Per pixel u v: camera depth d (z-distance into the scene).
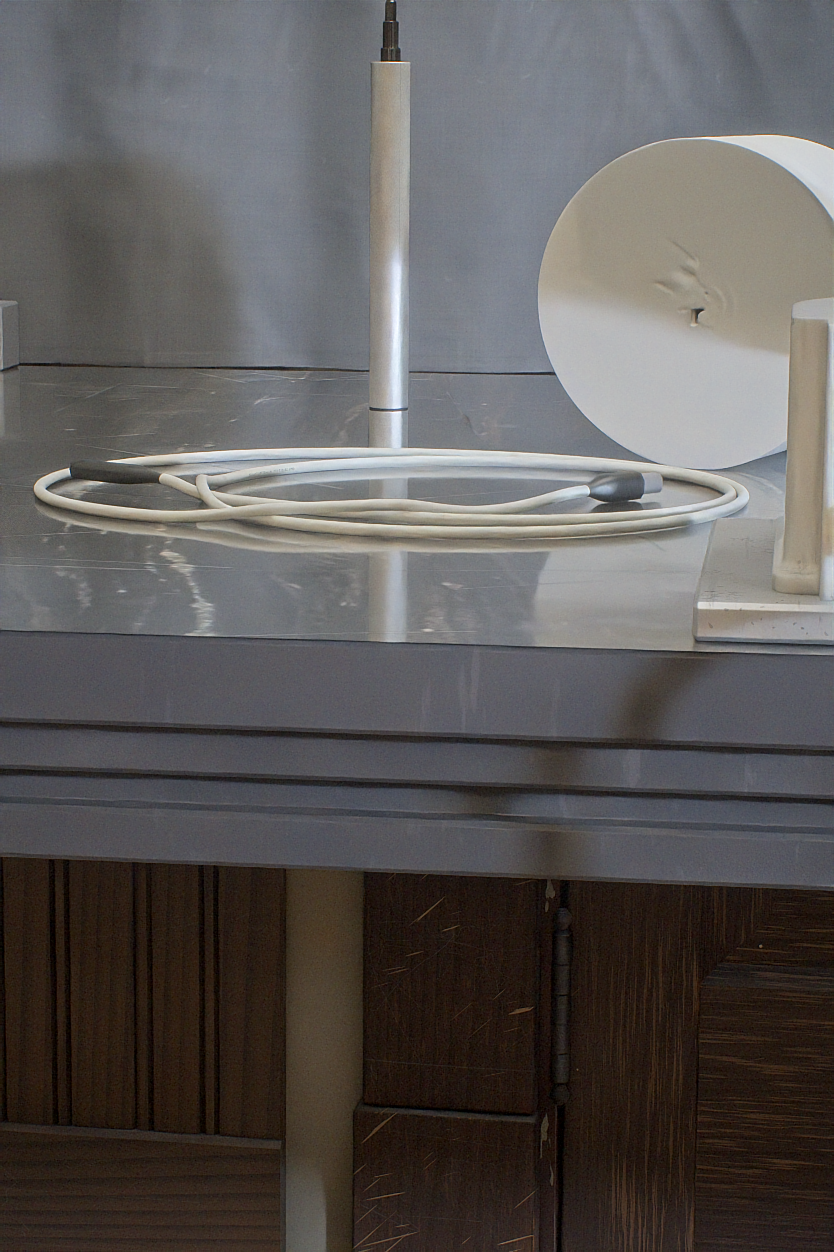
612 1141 1.937
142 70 1.601
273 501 1.046
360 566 0.924
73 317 1.639
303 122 1.610
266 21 1.601
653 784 0.801
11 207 1.630
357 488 1.113
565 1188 1.948
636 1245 1.946
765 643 0.795
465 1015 1.910
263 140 1.612
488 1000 1.906
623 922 1.910
